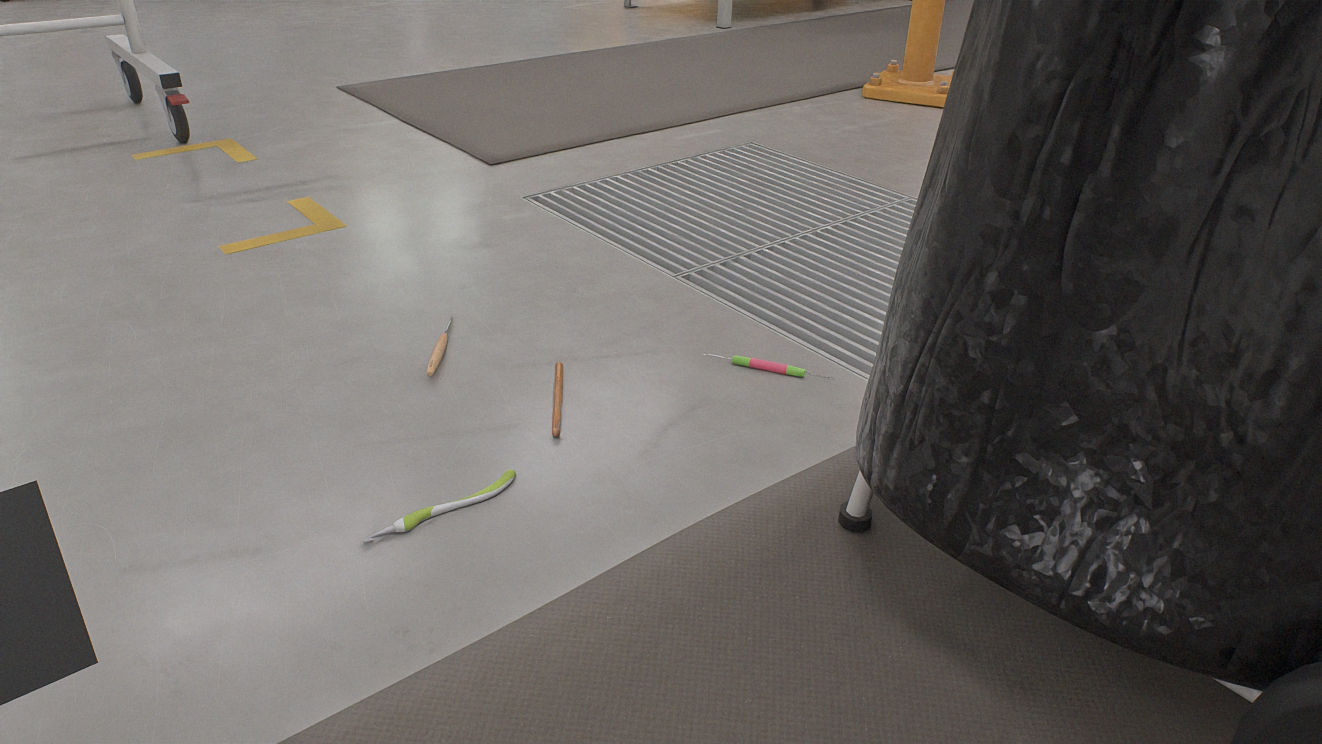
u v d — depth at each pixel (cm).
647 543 85.3
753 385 110.2
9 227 150.8
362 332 120.6
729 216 159.6
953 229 60.2
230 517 87.8
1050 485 62.7
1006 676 71.5
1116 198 54.8
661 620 76.2
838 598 78.7
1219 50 49.4
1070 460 61.8
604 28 313.1
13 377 109.7
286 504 89.6
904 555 83.5
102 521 87.1
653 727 67.0
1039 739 66.6
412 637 75.0
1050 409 61.3
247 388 108.2
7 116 208.6
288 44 283.0
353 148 190.8
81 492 90.8
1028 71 53.2
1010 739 66.5
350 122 207.8
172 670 71.7
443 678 70.7
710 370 113.1
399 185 171.1
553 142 194.3
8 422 101.4
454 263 140.4
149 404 104.9
